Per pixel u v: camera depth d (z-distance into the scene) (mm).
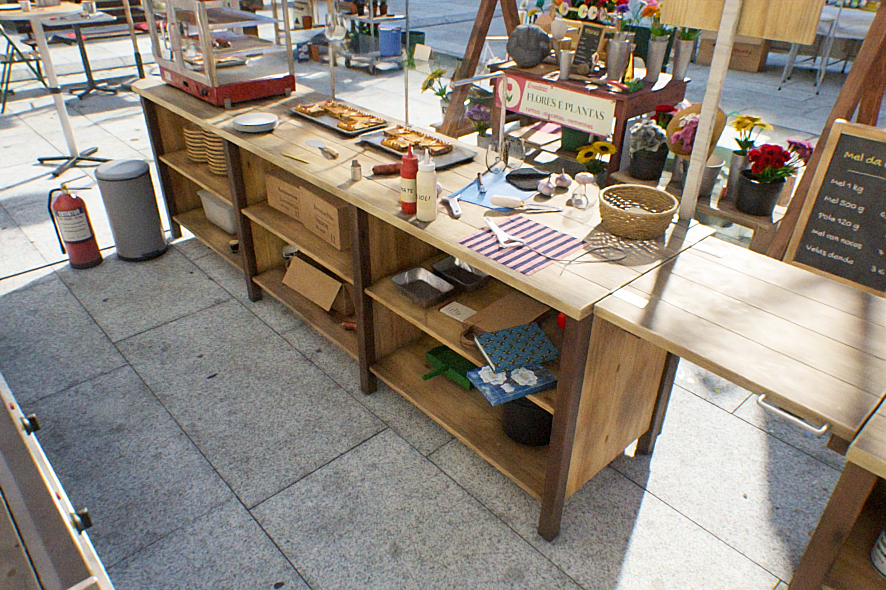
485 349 1942
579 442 1902
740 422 2492
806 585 1359
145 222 3450
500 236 1844
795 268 1730
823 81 7413
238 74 3117
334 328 2757
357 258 2279
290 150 2489
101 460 2282
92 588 928
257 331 2976
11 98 6352
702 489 2203
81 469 2245
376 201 2076
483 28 4503
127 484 2190
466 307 2228
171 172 3621
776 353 1399
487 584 1885
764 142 3801
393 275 2430
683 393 2637
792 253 3064
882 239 2786
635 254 1783
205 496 2151
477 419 2282
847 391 1292
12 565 938
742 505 2147
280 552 1969
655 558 1968
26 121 5709
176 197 3697
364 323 2417
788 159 3186
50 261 3522
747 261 1761
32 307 3125
